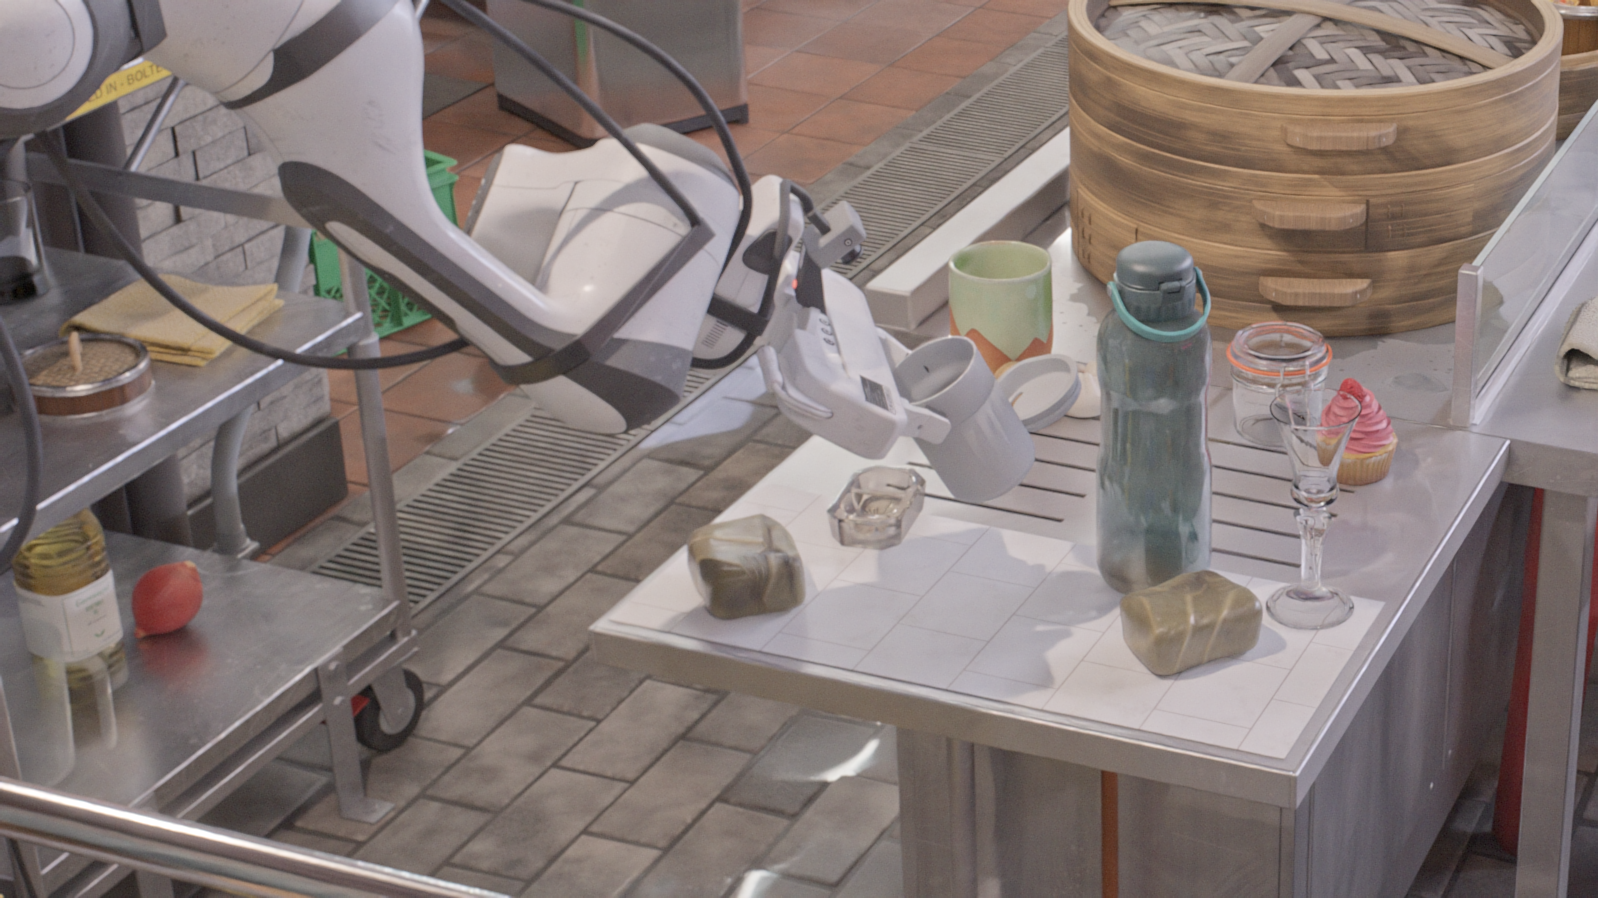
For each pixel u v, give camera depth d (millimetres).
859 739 3311
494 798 3155
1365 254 2370
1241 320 2393
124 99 3245
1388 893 2871
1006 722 1829
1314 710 1852
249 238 3503
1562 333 2391
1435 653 2881
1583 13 3024
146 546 3221
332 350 2956
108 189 3039
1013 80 5425
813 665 1867
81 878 2732
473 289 1527
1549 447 2235
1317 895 2575
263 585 3159
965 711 1834
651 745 3270
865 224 4731
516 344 1556
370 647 3147
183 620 3039
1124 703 1846
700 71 5001
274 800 3124
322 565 3595
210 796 2878
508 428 3972
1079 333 2372
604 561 3654
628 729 3298
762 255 1726
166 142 3322
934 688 1851
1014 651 1897
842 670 1864
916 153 5041
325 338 2941
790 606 1919
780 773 3235
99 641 2908
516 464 3876
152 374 2830
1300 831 2495
